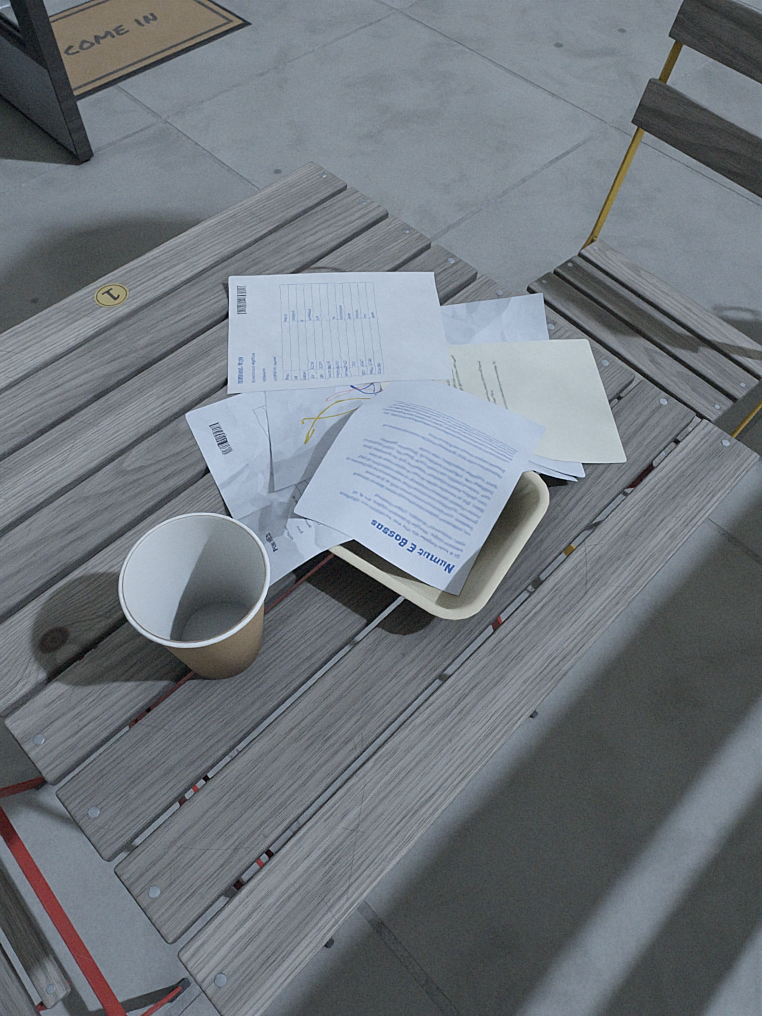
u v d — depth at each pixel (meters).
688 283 1.820
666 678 1.291
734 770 1.212
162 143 2.064
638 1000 1.043
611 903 1.106
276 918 0.457
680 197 1.997
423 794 0.497
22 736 0.510
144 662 0.540
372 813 0.490
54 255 1.815
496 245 1.876
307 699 0.529
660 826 1.164
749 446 1.562
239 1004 0.434
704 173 2.056
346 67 2.293
